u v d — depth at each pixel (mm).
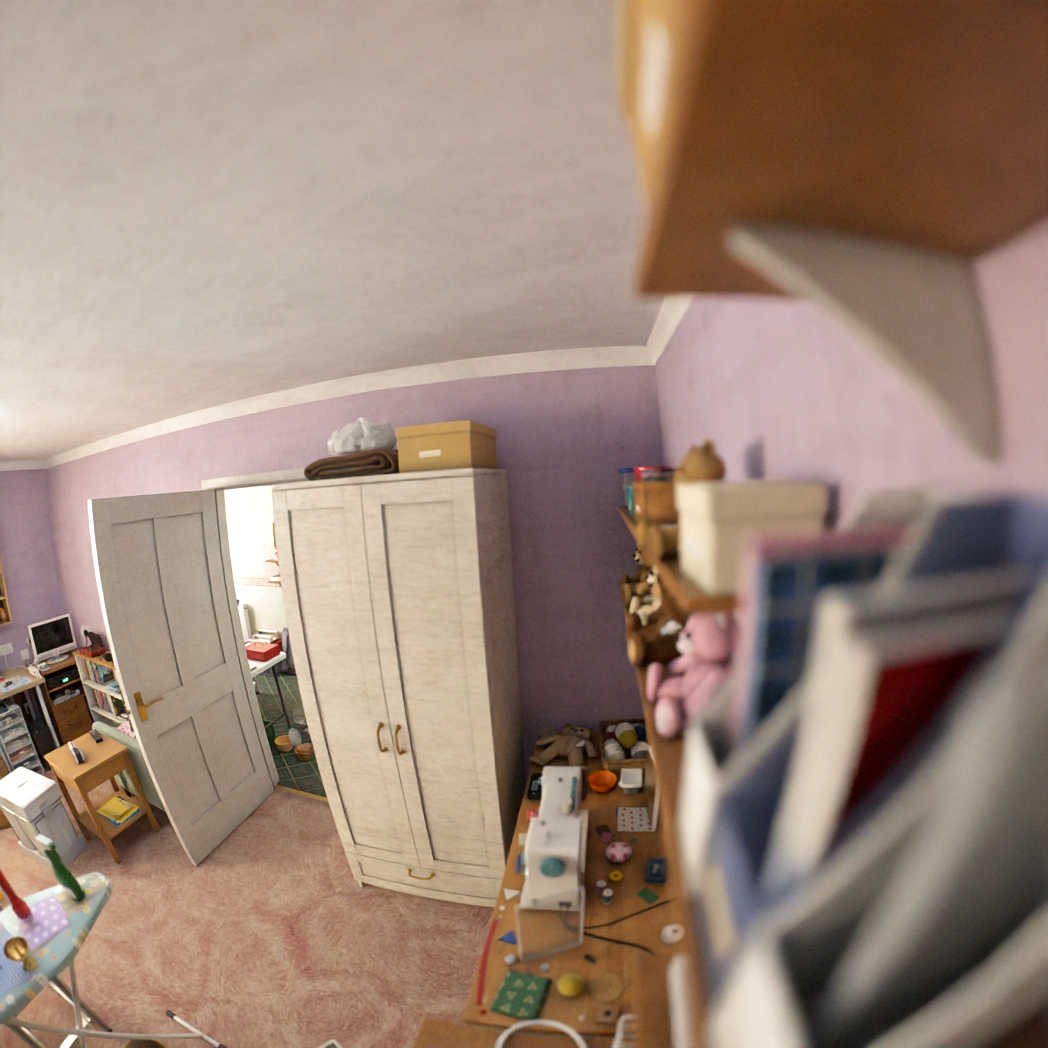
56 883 1028
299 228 711
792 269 207
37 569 2503
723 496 453
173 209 525
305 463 2106
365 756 1564
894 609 145
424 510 1422
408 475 1409
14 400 1097
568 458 1896
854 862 110
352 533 1464
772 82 97
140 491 2361
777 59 85
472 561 1403
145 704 1547
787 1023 72
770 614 246
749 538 271
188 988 844
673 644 1034
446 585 1433
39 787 1255
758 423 703
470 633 1427
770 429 651
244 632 4547
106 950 824
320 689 1564
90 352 980
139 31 172
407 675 1491
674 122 133
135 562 1664
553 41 340
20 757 1670
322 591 1516
